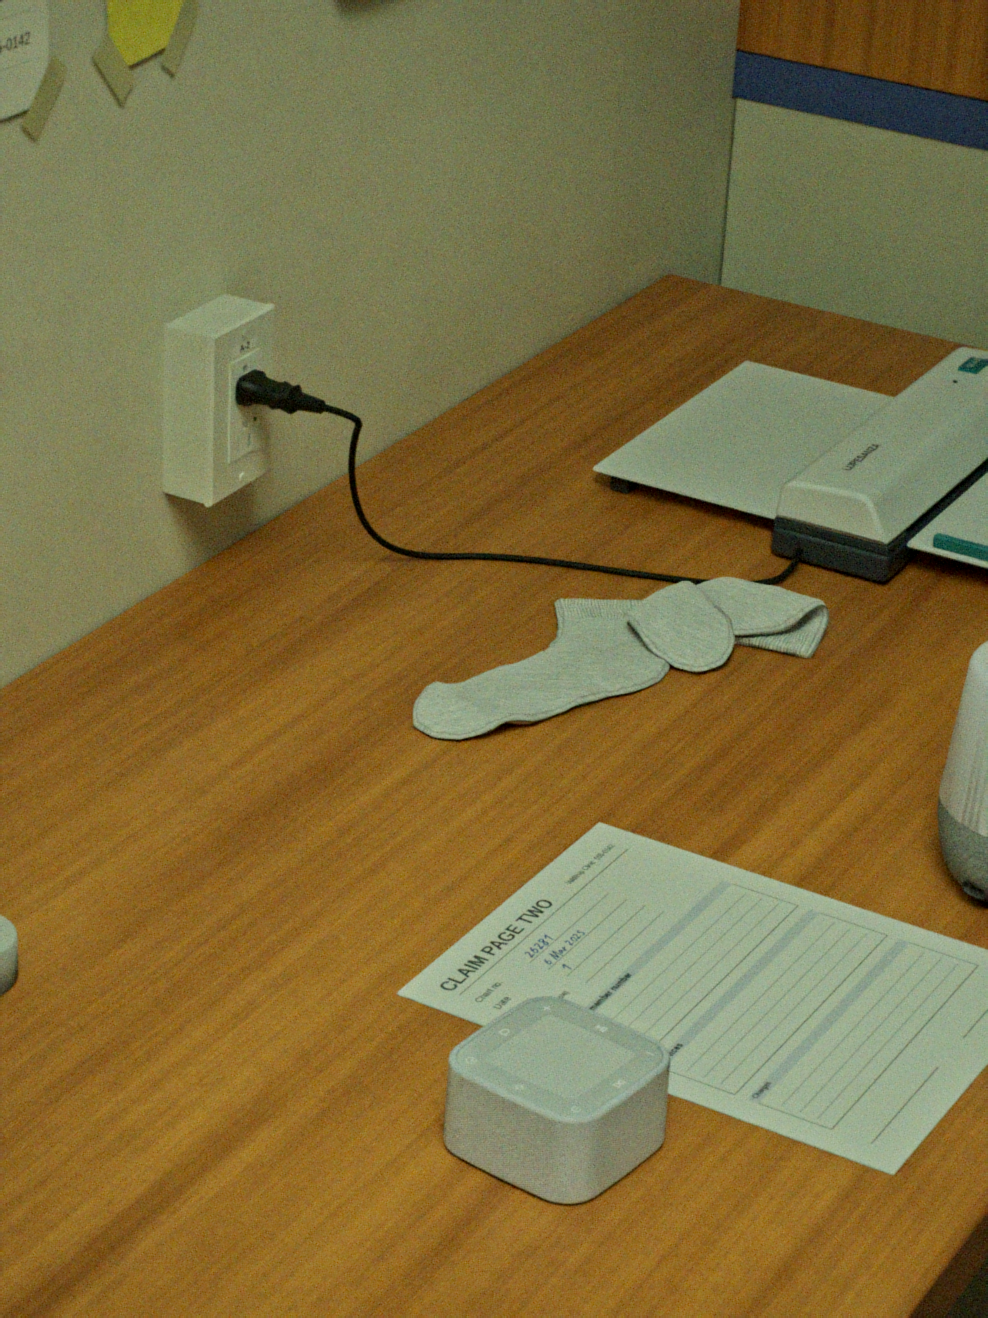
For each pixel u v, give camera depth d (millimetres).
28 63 1831
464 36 2271
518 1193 1547
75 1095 1599
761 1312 1476
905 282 2688
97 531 2027
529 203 2426
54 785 1870
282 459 2205
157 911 1755
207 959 1715
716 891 1801
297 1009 1677
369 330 2263
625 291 2615
